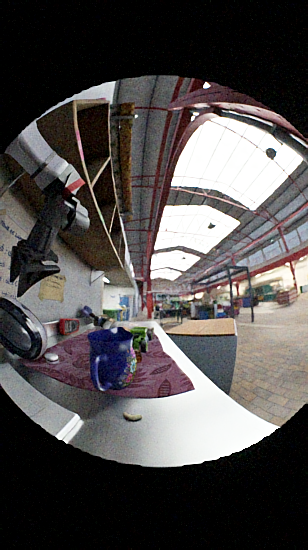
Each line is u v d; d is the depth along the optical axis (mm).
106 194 586
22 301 240
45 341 178
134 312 9131
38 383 67
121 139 458
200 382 176
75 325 544
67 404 61
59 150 112
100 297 1262
